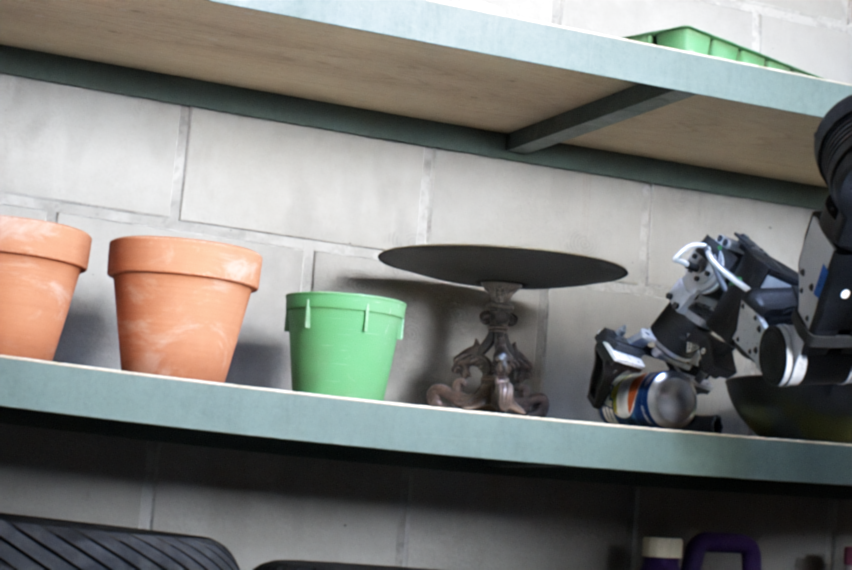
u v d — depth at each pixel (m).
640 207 2.302
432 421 1.642
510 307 1.992
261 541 2.005
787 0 2.475
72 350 1.980
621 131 2.180
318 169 2.146
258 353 2.061
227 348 1.709
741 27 2.433
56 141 2.033
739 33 2.429
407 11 1.736
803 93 1.894
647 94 1.927
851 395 1.899
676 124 2.121
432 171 2.206
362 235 2.147
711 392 2.276
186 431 1.996
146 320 1.685
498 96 2.059
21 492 1.918
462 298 2.176
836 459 1.799
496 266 1.930
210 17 1.838
